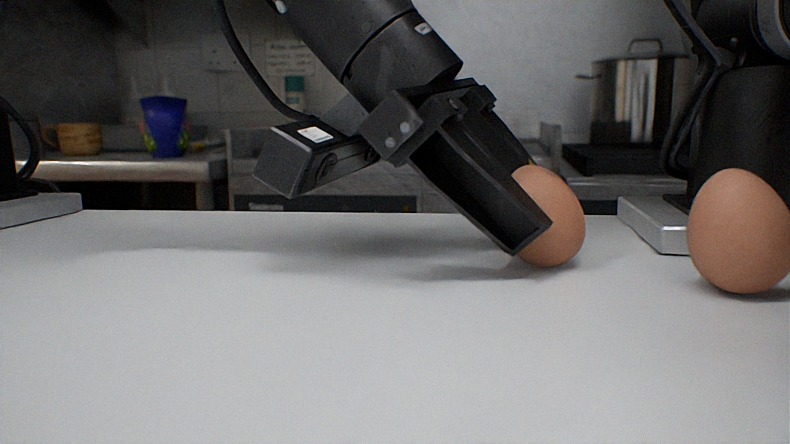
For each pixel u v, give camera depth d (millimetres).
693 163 453
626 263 351
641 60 1419
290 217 532
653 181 1127
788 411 177
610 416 174
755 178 281
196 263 367
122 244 427
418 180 1204
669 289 298
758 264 269
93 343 238
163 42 1991
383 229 468
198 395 191
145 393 194
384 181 1217
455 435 165
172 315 270
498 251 386
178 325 257
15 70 1577
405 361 215
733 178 281
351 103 353
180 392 194
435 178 309
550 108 1803
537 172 333
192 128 1731
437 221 500
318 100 1931
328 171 346
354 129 355
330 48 334
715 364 209
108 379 205
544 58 1783
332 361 216
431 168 314
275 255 385
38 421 177
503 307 274
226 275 337
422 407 181
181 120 1314
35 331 253
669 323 250
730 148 394
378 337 239
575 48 1764
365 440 163
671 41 1717
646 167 1154
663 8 1707
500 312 267
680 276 321
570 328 246
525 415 175
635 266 343
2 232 481
